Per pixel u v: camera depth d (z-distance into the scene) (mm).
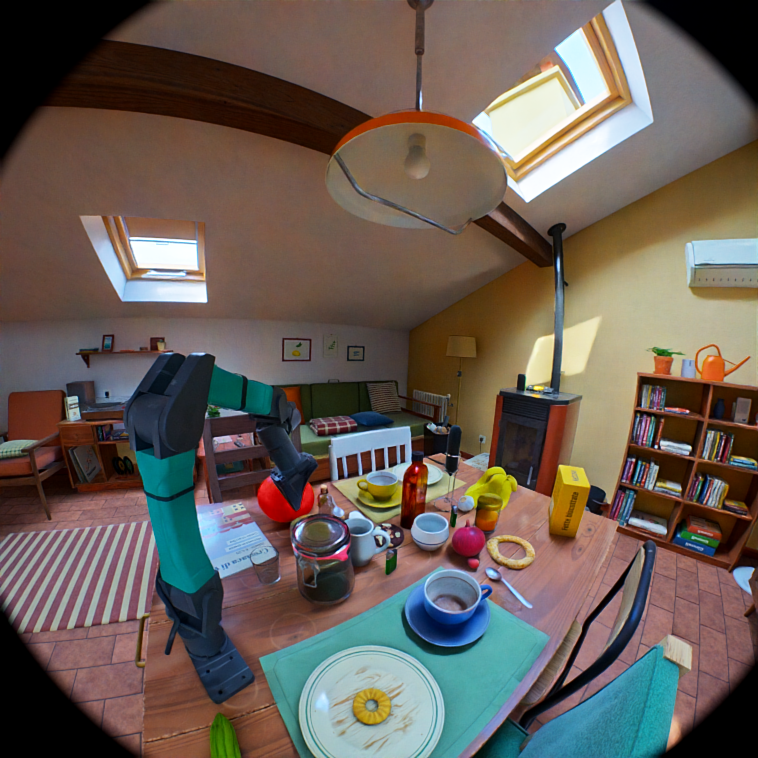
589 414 1855
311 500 640
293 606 362
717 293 990
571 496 554
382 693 211
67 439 1146
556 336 1851
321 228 1504
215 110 526
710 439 952
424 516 607
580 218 1604
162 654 195
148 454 215
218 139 730
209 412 2119
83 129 378
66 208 608
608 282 1646
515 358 2431
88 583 625
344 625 335
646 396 1313
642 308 1454
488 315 2656
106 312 1488
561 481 593
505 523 650
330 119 730
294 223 1400
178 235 1423
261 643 273
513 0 335
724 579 671
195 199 981
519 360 2396
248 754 112
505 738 232
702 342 1117
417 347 3608
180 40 304
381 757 131
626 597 356
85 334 1436
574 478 585
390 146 460
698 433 1067
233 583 382
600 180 1194
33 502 876
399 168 530
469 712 188
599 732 94
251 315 2378
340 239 1652
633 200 1327
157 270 1631
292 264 1797
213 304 1994
